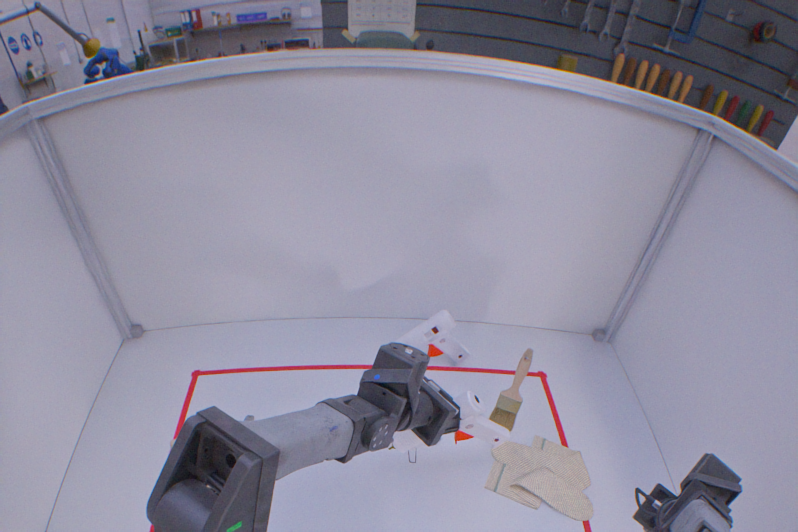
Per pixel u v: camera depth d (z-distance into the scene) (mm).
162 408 938
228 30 4731
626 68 853
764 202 482
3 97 2516
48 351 754
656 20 721
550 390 977
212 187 737
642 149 615
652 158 627
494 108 594
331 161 706
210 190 743
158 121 593
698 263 684
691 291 724
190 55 5030
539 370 1008
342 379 974
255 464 332
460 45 893
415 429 669
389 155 695
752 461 620
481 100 583
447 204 790
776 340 531
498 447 887
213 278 950
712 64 784
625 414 954
